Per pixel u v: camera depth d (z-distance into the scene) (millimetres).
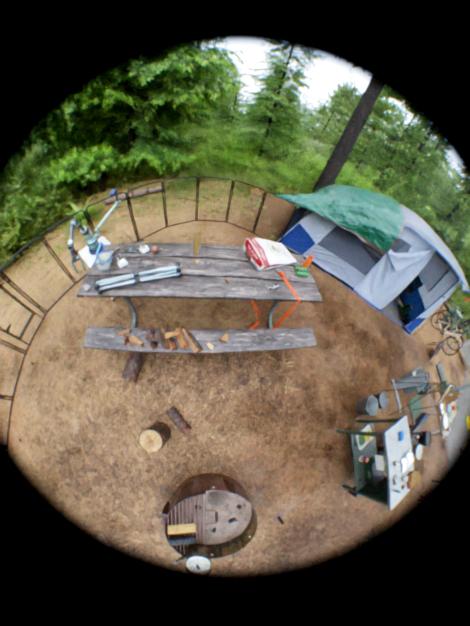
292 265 1745
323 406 1661
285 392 1678
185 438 1272
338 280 3043
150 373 1545
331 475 1170
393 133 4231
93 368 1393
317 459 1290
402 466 656
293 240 3015
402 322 2920
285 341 1568
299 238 2940
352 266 2744
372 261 2468
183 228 2974
